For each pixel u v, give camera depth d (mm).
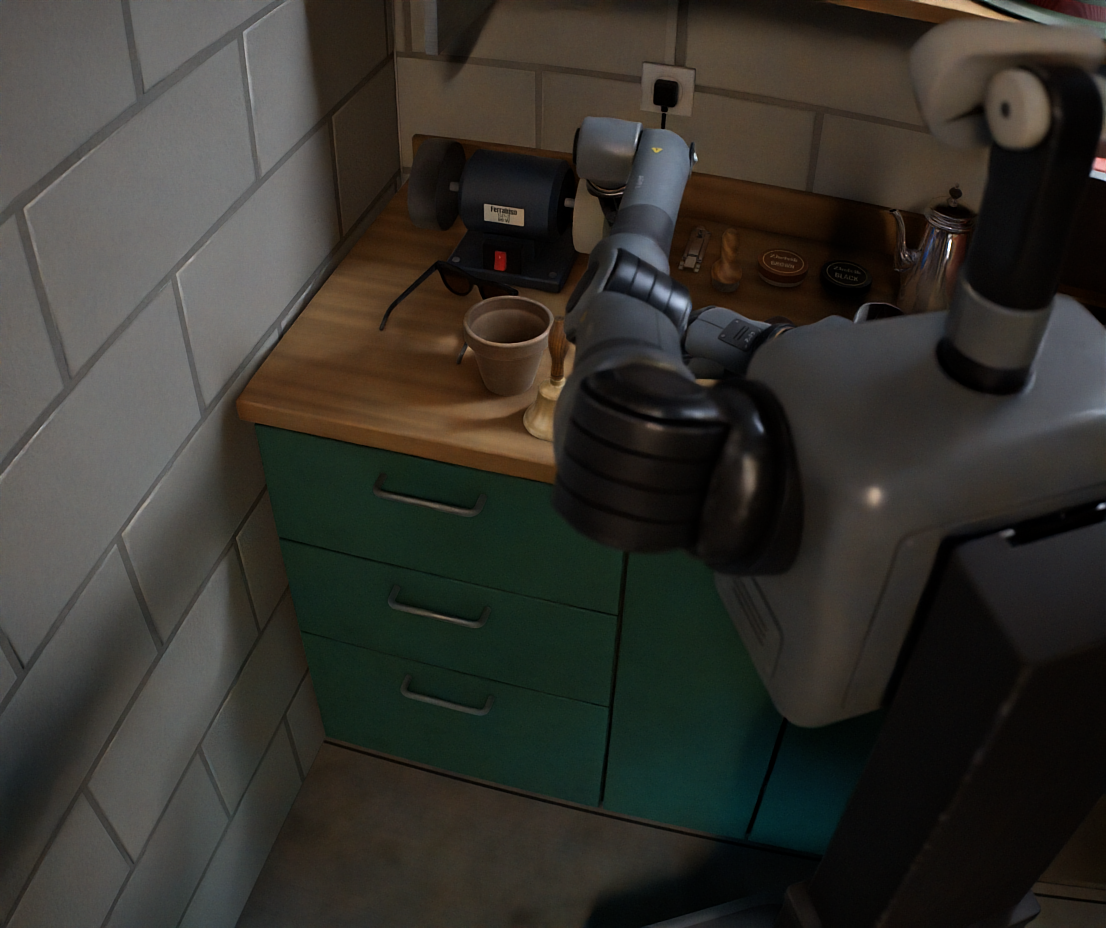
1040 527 612
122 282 1167
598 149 1201
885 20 1501
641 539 669
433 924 1818
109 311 1154
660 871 1901
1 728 1071
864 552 622
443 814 1987
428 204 1602
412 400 1449
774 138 1685
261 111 1384
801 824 1768
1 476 1019
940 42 551
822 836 1777
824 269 1655
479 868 1904
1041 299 608
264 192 1449
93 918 1304
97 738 1275
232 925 1777
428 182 1588
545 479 1382
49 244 1021
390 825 1966
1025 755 612
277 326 1582
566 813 1992
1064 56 553
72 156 1024
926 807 658
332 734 1987
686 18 1596
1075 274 1452
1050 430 632
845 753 1607
